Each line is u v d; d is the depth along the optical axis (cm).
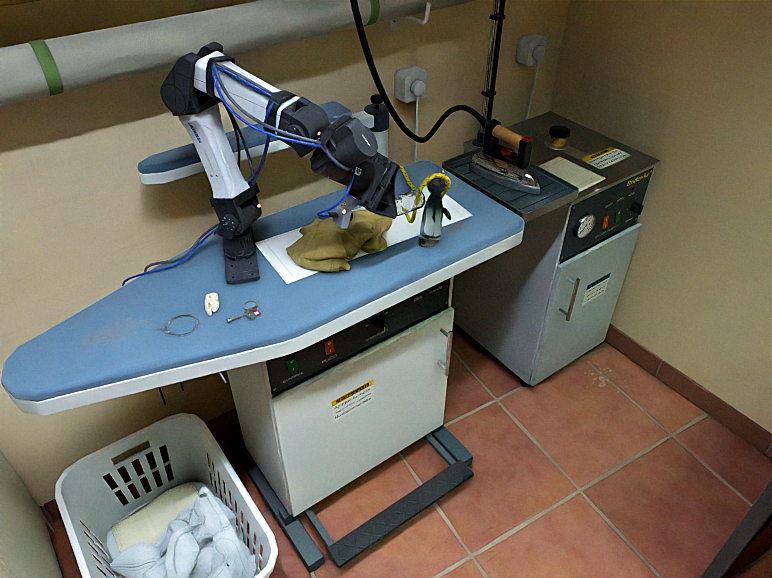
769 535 180.6
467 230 144.0
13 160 125.3
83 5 118.1
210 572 161.1
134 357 112.4
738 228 180.6
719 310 196.2
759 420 199.6
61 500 159.5
